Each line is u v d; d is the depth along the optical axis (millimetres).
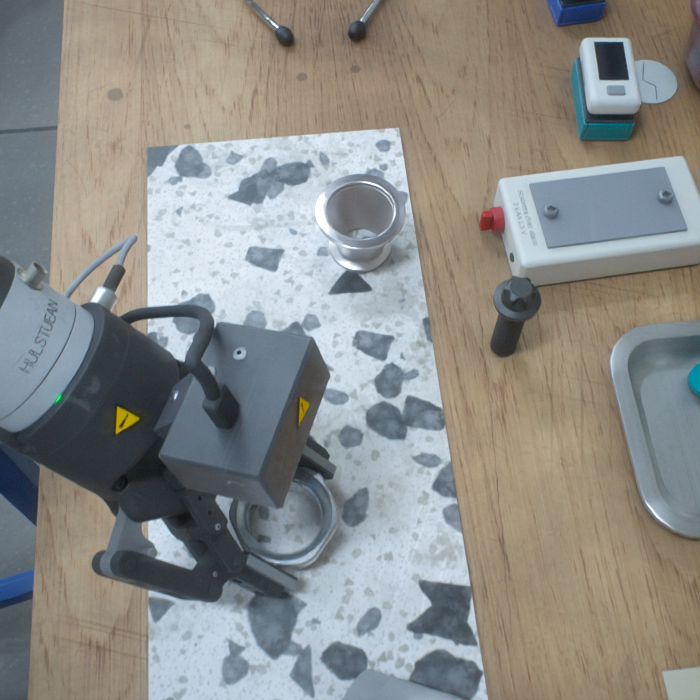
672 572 514
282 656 491
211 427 372
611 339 579
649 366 566
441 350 574
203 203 620
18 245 1670
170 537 519
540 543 521
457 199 625
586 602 506
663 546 520
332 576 510
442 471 537
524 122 655
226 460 363
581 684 487
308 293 590
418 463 539
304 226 612
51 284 593
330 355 570
